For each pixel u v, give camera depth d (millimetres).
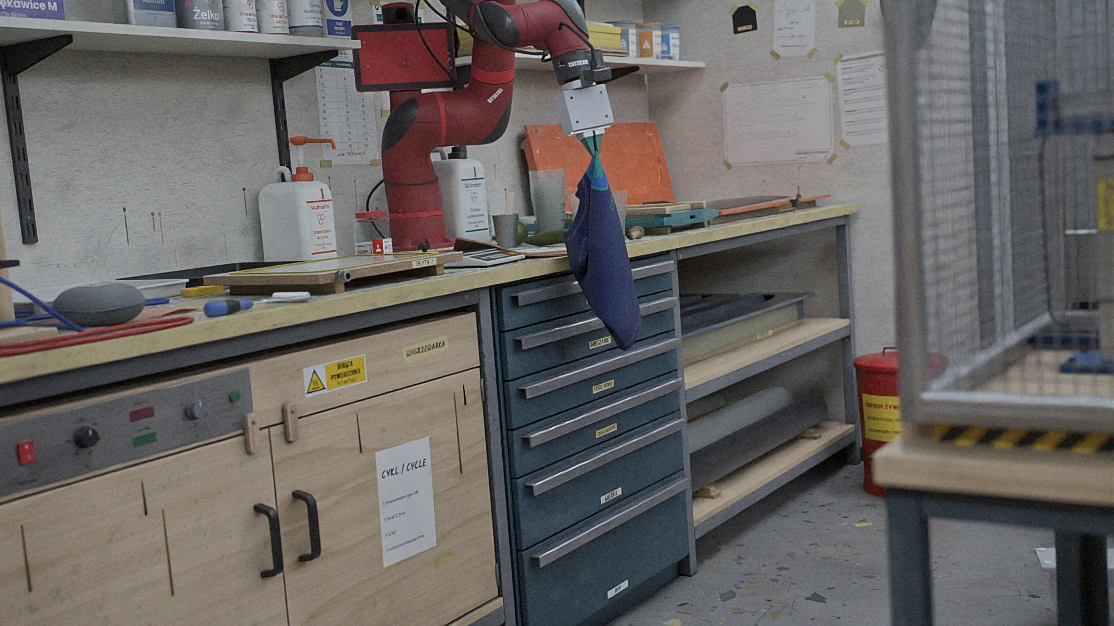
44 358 1606
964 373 1202
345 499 2116
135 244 2644
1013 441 1048
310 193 2806
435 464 2315
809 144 4139
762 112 4218
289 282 2147
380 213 2653
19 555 1616
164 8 2475
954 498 1048
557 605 2621
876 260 4063
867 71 3995
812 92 4108
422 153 3008
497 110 2996
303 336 2026
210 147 2811
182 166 2746
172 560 1817
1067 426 1022
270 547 1975
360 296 2095
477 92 2981
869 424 3748
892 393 3673
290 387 2010
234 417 1910
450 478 2352
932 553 3198
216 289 2350
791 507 3701
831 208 3860
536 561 2556
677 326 3090
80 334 1743
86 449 1695
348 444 2122
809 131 4133
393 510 2217
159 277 2630
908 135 1041
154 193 2684
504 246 3051
